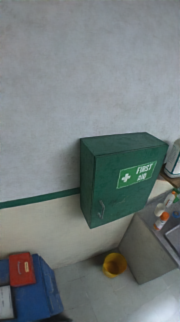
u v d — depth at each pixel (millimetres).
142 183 579
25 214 629
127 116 556
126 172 488
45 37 296
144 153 474
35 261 788
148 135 595
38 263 779
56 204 672
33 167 513
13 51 286
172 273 1149
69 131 495
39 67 341
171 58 471
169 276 1124
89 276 1206
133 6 304
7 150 435
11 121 393
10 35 256
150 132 660
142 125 615
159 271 805
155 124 645
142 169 520
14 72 320
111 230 1128
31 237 756
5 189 510
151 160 515
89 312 858
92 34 334
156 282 1089
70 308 885
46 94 394
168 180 719
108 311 865
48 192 609
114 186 505
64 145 517
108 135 560
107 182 476
